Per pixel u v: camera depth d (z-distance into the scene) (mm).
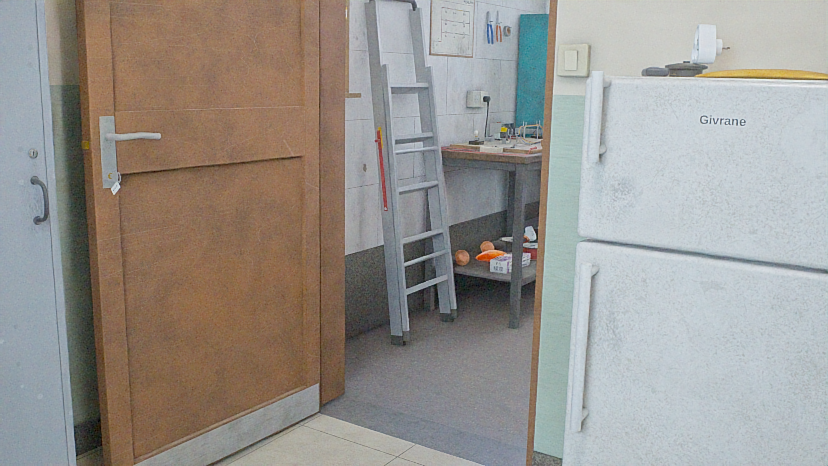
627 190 1481
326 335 2859
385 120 3430
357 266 3592
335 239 2834
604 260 1527
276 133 2447
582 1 2057
